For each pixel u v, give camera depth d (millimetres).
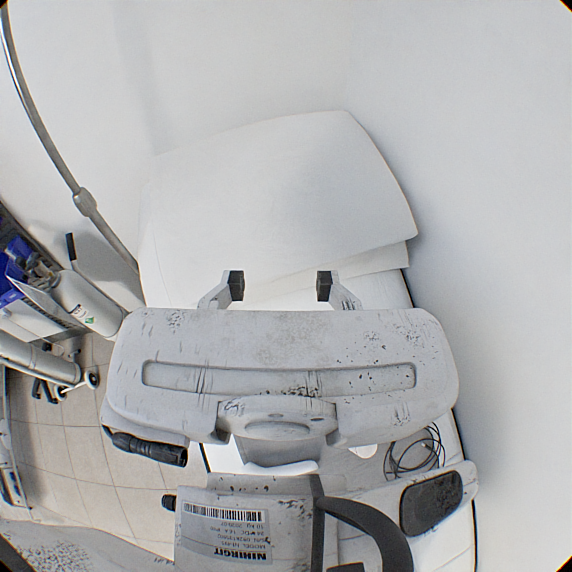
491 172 258
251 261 409
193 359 119
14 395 998
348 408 98
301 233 422
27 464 723
